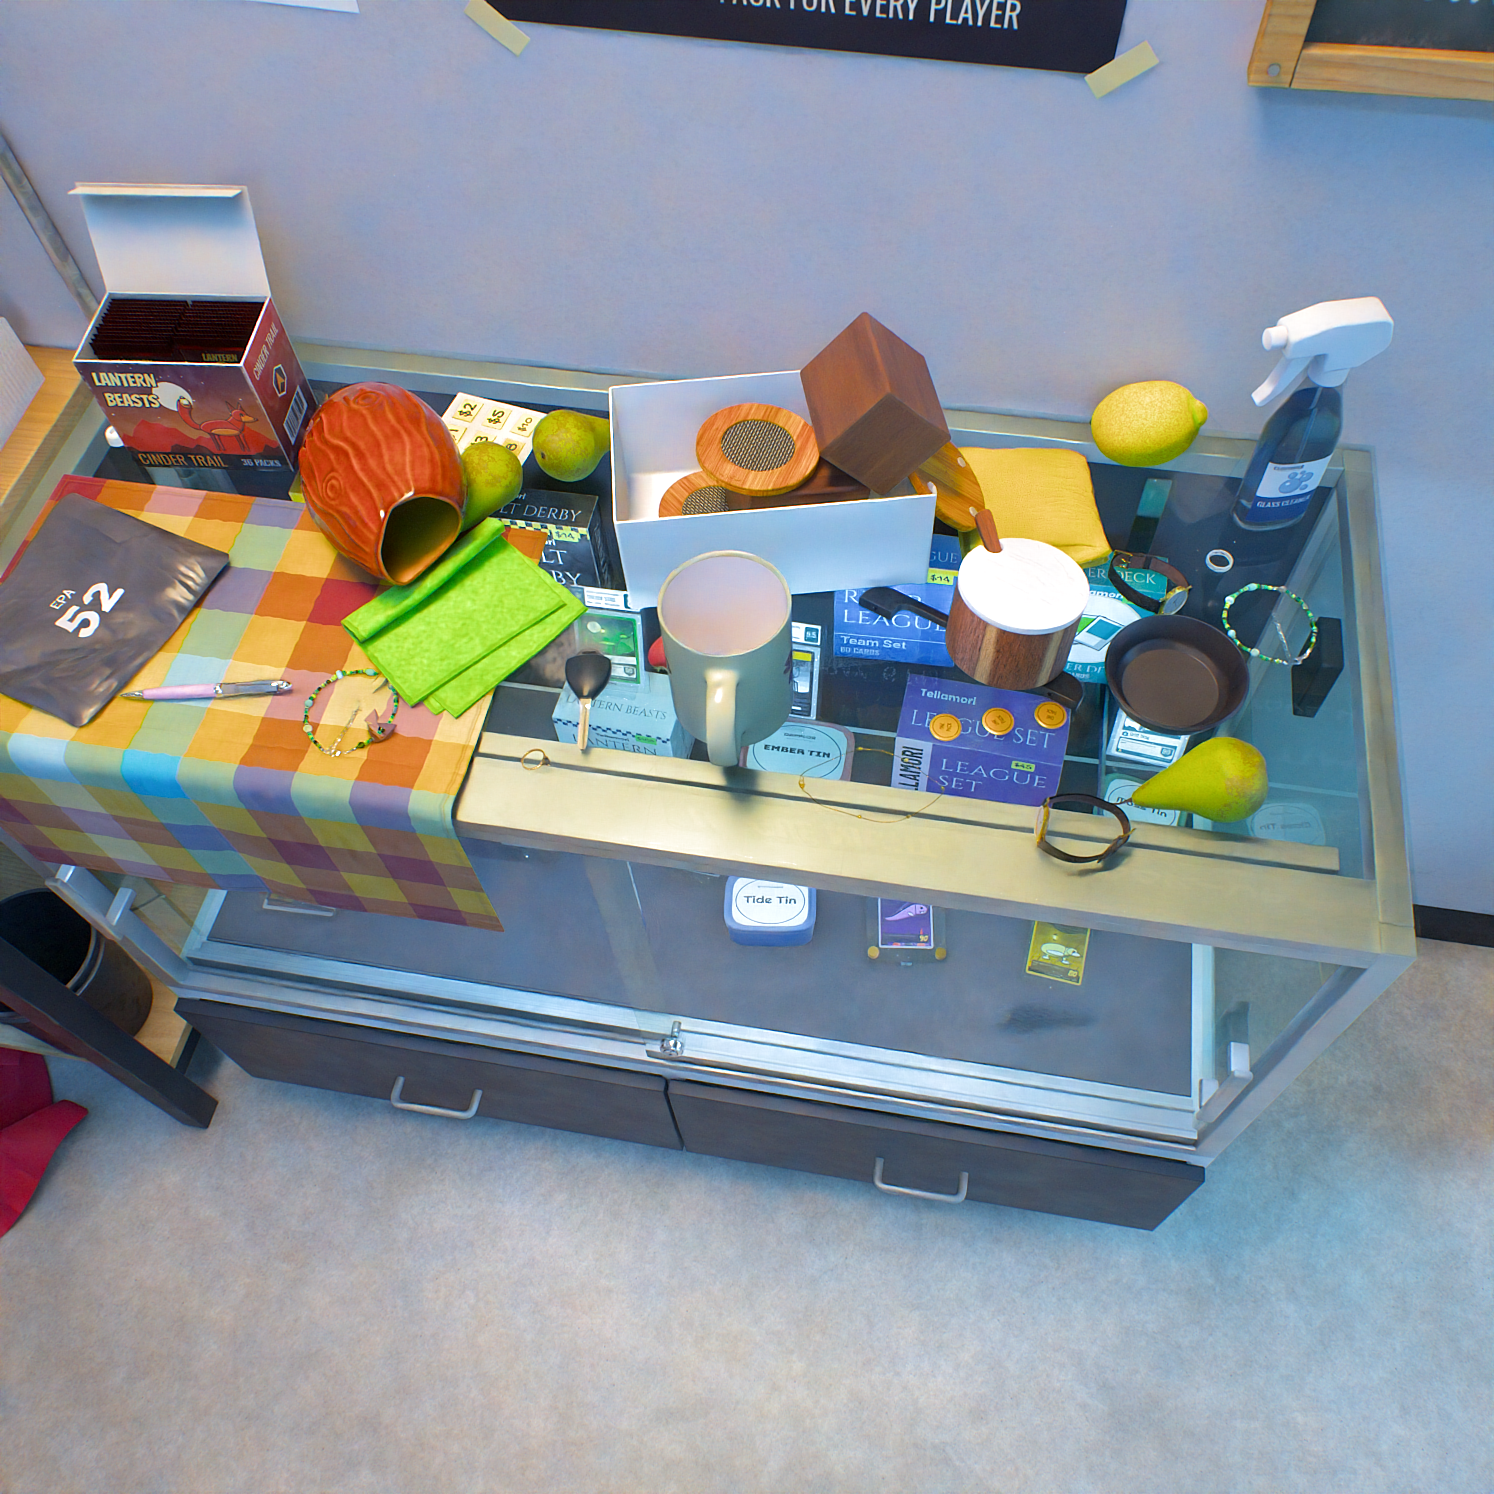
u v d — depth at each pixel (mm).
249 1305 1696
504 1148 1795
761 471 1028
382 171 1102
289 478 1441
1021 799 1519
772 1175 1765
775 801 994
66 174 1164
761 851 972
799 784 990
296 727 1032
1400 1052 1829
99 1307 1700
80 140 1130
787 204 1060
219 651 1074
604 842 981
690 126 1016
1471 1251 1688
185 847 1120
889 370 987
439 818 989
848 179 1031
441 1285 1702
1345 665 1427
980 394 1193
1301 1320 1650
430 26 984
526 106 1027
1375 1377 1613
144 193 1063
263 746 1023
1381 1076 1812
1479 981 1881
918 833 992
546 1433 1607
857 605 1326
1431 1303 1656
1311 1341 1637
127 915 1377
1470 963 1896
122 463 1442
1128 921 940
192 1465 1600
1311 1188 1735
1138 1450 1579
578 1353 1654
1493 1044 1832
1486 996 1869
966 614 989
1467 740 1502
